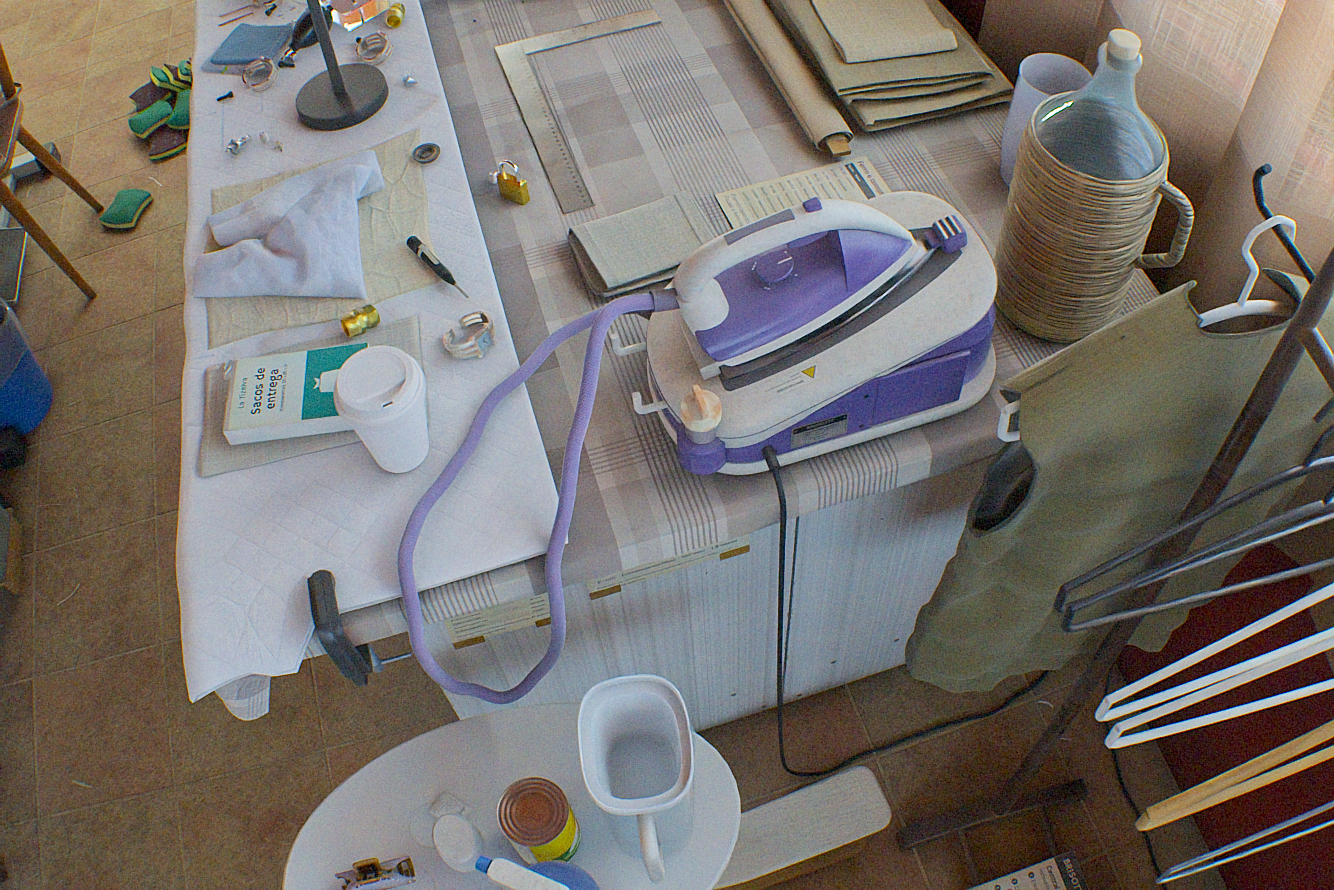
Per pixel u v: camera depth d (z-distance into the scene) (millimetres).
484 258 1300
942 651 1220
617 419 1180
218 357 1233
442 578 1054
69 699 1933
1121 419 860
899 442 1144
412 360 1061
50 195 2834
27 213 2348
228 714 1913
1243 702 1495
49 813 1794
